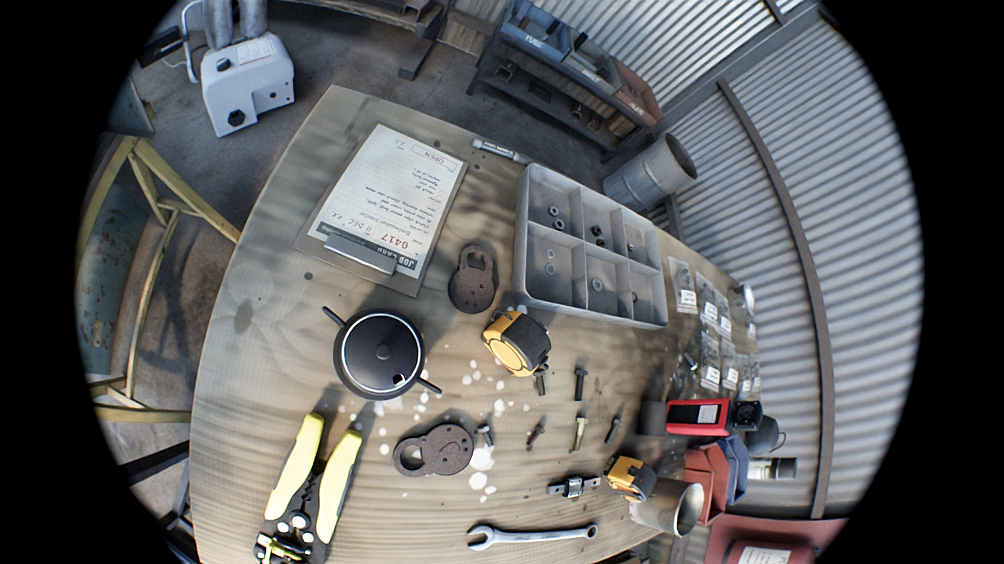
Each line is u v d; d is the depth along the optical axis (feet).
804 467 2.480
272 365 0.812
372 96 1.318
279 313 0.874
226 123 2.873
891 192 1.777
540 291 1.414
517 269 1.327
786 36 3.276
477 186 1.446
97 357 1.203
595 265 1.658
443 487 0.947
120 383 1.398
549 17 4.802
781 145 4.056
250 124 3.332
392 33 5.306
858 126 2.261
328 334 0.940
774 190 4.214
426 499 0.903
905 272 1.560
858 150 2.379
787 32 3.165
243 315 0.805
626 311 1.575
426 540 0.839
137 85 2.003
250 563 0.488
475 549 0.880
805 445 2.619
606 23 5.031
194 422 0.598
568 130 6.964
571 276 1.540
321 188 1.070
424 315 1.132
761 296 4.240
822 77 2.807
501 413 1.151
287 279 0.919
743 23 3.778
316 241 0.997
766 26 3.516
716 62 5.074
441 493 0.935
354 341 0.778
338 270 1.022
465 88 5.709
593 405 1.377
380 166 1.211
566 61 4.675
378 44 5.006
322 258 0.992
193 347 2.331
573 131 7.063
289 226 0.969
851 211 2.635
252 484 0.636
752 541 2.265
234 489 0.592
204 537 0.431
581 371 1.331
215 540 0.454
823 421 2.352
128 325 1.814
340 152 1.152
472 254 1.314
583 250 1.496
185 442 1.440
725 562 2.258
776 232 4.093
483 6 5.051
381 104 1.327
